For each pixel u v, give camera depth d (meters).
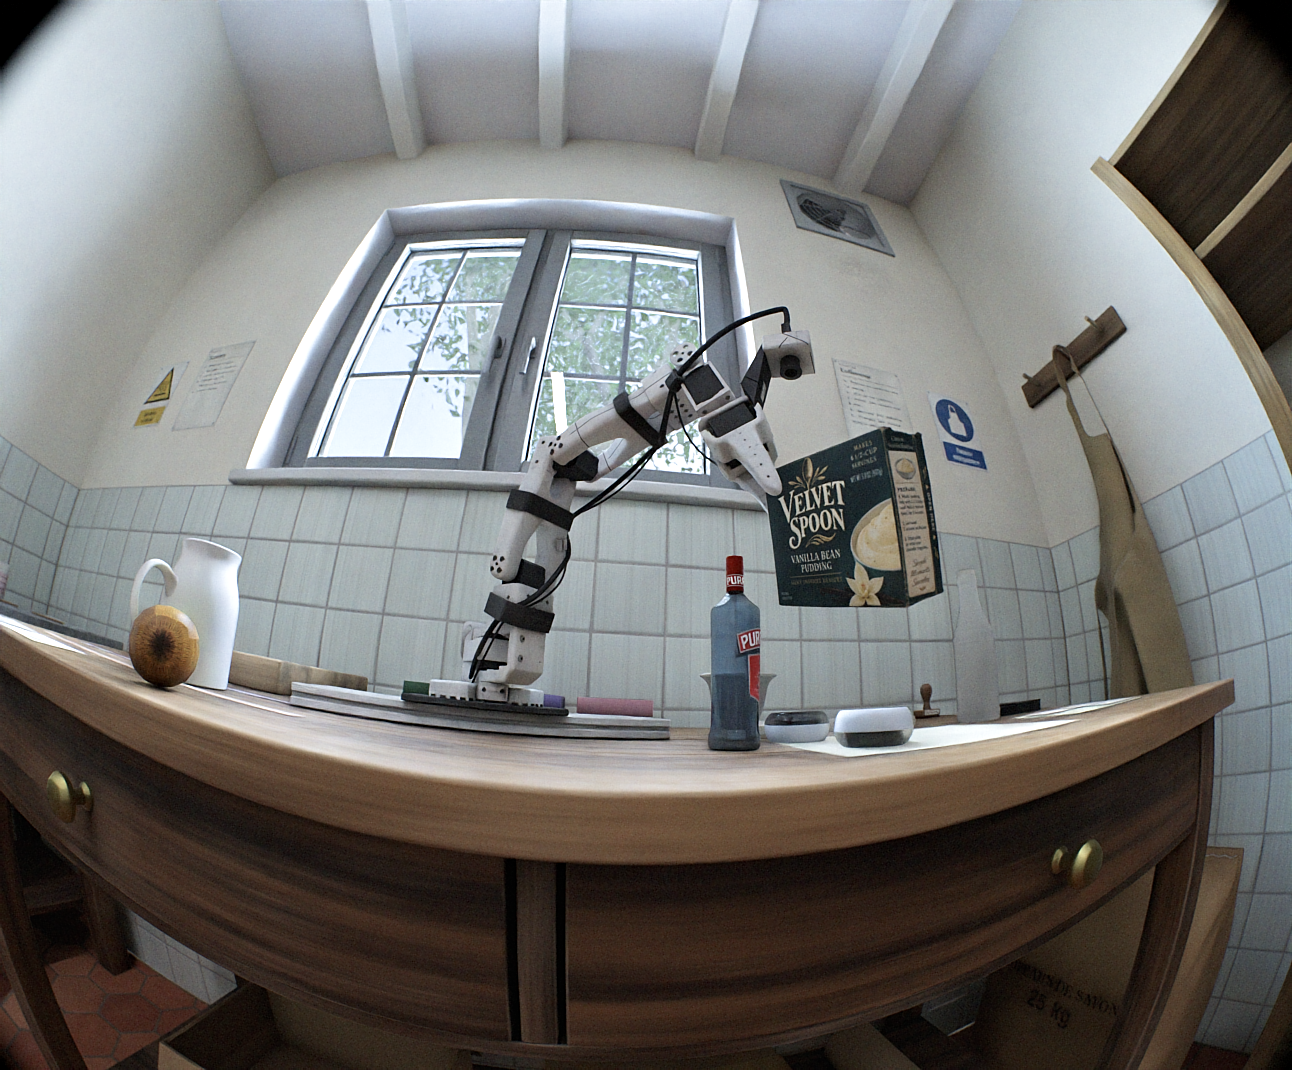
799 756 0.272
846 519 0.231
